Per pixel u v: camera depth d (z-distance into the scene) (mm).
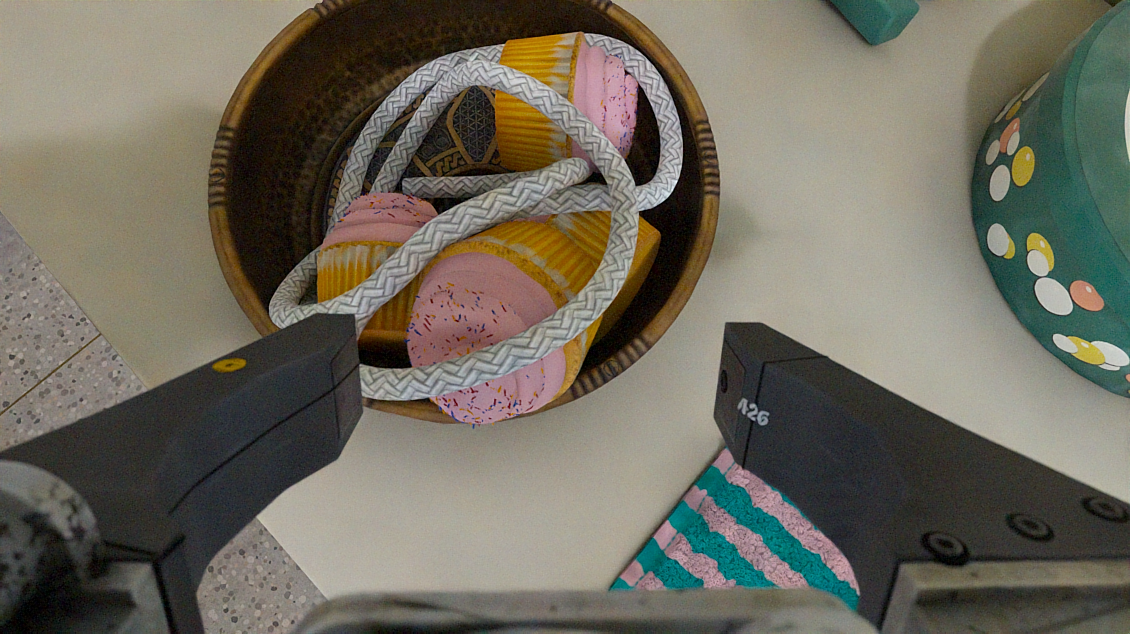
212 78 304
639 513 266
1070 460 285
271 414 115
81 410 1071
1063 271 266
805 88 326
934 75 334
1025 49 344
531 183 203
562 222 228
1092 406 293
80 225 280
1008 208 288
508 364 174
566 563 259
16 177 284
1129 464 287
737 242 301
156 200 286
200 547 100
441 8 287
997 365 294
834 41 335
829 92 327
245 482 110
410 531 258
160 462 87
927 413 108
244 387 108
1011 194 285
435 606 51
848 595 259
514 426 271
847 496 109
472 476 265
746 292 295
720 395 149
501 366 174
